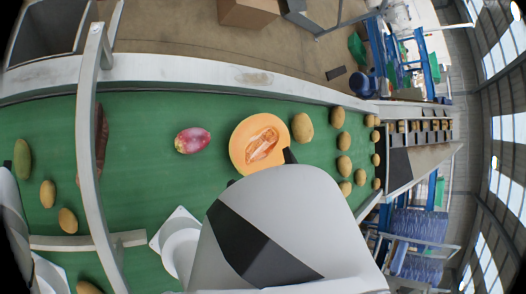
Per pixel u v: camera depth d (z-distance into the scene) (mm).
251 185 65
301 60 1966
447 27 2132
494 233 2185
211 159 424
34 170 114
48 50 175
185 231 302
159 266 311
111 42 260
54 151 164
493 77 2580
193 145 347
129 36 826
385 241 2707
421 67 2829
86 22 179
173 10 1019
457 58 5700
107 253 134
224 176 446
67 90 180
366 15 1567
